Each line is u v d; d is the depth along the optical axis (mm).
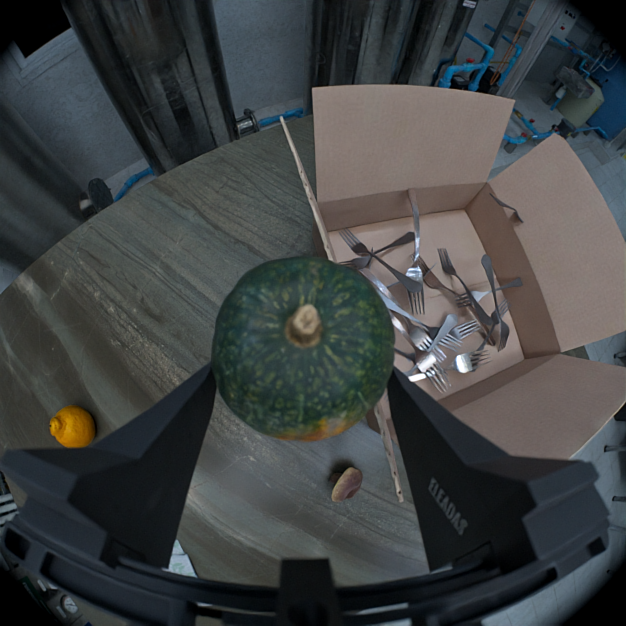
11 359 354
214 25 480
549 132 1409
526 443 185
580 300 278
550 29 155
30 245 648
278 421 83
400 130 282
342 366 83
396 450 357
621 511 938
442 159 329
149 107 563
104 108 898
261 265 100
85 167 1111
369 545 317
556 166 271
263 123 1338
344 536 321
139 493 55
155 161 791
